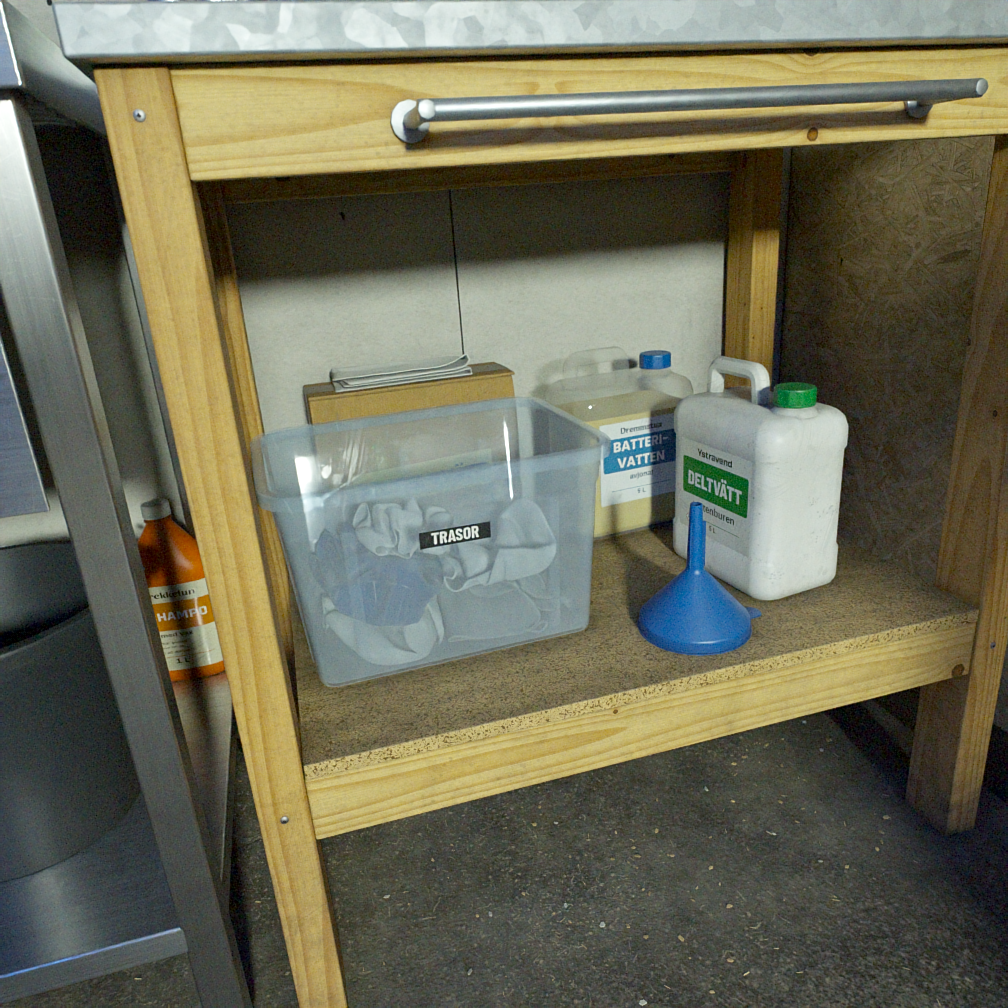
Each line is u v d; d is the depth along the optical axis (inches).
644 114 23.65
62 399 20.88
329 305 43.79
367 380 40.78
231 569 24.42
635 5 21.71
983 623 34.51
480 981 33.14
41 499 20.94
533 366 48.21
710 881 37.16
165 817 25.63
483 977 33.30
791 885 36.63
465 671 32.43
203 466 23.20
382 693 31.34
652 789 43.23
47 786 28.91
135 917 27.71
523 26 21.10
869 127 25.79
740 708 32.35
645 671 31.53
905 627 33.39
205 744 36.81
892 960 32.75
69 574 35.25
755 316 47.57
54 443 21.17
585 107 20.64
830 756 44.75
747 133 24.72
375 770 28.41
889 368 43.47
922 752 39.18
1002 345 31.20
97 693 29.70
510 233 45.28
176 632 41.12
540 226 45.62
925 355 40.89
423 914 36.52
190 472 23.15
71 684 28.45
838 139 25.62
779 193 45.48
